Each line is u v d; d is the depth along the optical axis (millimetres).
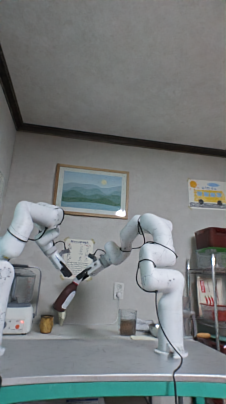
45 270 1937
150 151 2356
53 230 1488
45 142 2203
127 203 2164
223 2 1224
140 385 761
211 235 1915
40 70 1612
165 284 1035
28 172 2110
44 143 2199
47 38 1404
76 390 731
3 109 1774
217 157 2462
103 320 1917
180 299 1042
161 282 1031
